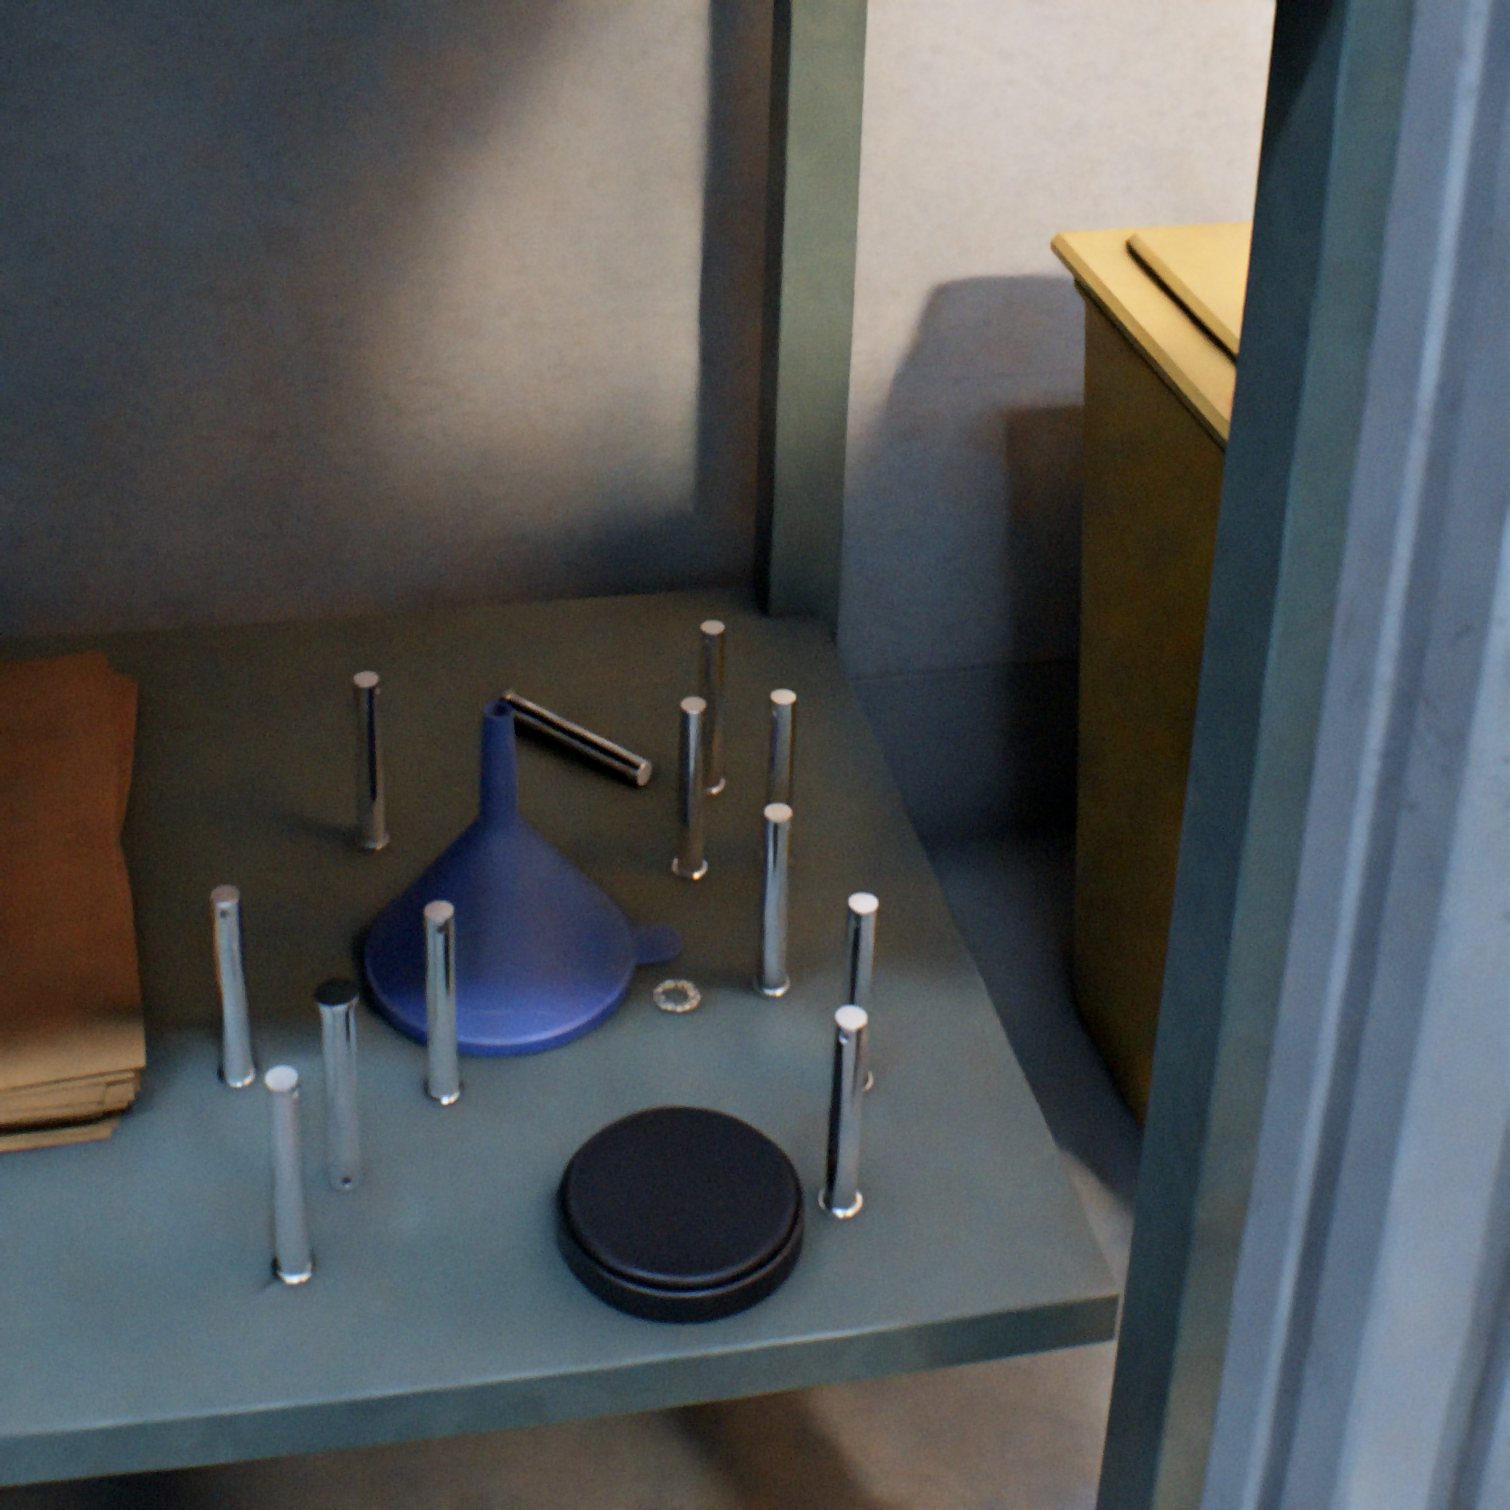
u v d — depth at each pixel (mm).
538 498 1232
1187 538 991
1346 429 546
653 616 1184
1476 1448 307
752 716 1098
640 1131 806
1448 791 268
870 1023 846
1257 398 567
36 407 1161
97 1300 744
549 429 1221
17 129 1115
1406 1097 279
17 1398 704
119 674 1087
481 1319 744
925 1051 875
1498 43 259
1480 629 259
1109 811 1128
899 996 906
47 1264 758
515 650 1149
